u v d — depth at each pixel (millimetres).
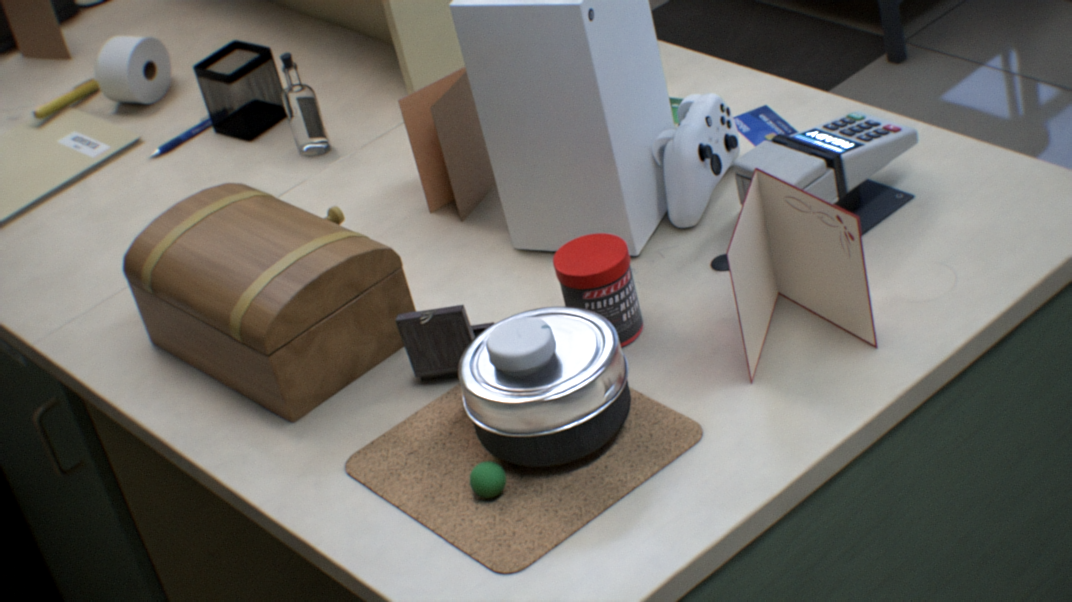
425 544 1788
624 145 2059
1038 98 3682
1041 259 1951
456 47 2494
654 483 1791
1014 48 3863
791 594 1811
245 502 1907
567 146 2058
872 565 1884
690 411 1869
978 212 2045
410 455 1901
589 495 1792
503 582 1721
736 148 2178
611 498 1782
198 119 2635
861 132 2084
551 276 2119
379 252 2005
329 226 2062
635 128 2081
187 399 2071
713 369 1916
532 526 1773
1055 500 2078
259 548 2551
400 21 2424
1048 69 3766
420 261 2203
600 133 2030
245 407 2035
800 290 1958
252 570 2554
